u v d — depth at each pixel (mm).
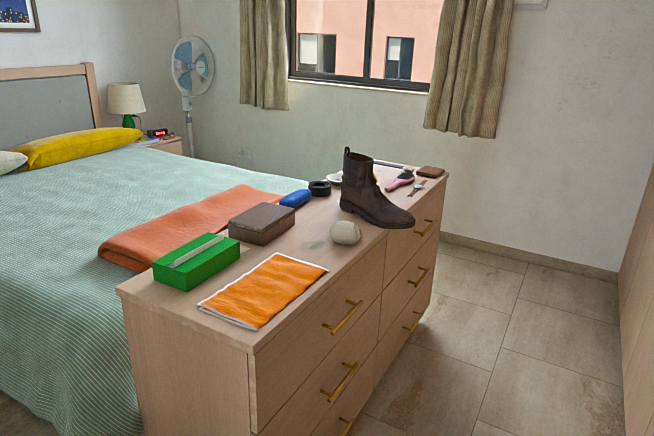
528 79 2539
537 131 2600
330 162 3352
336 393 1228
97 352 1190
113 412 1164
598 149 2478
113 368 1189
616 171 2469
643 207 2294
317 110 3267
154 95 3578
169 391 1100
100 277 1437
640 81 2293
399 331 1841
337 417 1408
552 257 2779
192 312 974
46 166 2486
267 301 1019
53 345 1230
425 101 2862
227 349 933
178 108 3816
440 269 2746
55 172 2397
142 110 3195
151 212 1940
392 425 1658
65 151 2529
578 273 2733
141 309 1046
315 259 1212
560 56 2429
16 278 1399
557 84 2477
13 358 1345
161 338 1043
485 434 1634
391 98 2966
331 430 1385
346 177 1492
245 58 3254
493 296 2485
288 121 3421
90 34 3028
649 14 2194
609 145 2447
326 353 1219
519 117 2623
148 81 3502
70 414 1161
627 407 1627
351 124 3169
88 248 1626
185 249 1133
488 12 2362
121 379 1190
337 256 1232
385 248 1462
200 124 3874
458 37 2496
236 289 1052
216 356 960
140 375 1145
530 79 2534
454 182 2935
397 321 1781
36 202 2009
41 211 1922
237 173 2478
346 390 1427
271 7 3001
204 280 1090
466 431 1643
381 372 1737
